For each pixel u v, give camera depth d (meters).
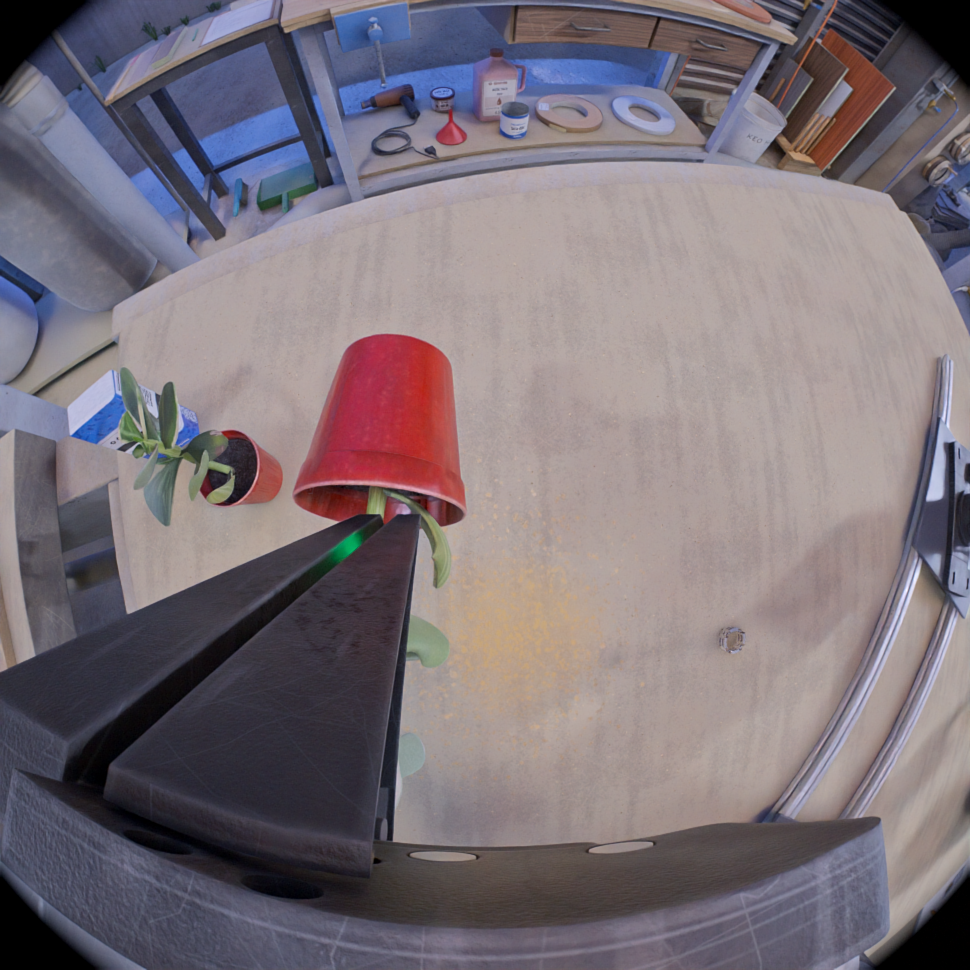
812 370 0.336
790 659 0.295
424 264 0.337
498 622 0.296
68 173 0.576
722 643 0.289
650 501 0.312
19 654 0.279
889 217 0.394
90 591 1.112
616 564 0.304
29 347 1.044
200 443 0.209
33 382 1.103
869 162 1.272
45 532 0.354
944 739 0.276
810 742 0.282
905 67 0.657
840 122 1.090
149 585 0.289
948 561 0.280
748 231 0.360
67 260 0.753
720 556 0.307
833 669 0.293
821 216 0.375
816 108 1.113
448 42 1.587
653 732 0.285
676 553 0.307
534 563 0.303
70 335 1.136
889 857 0.248
